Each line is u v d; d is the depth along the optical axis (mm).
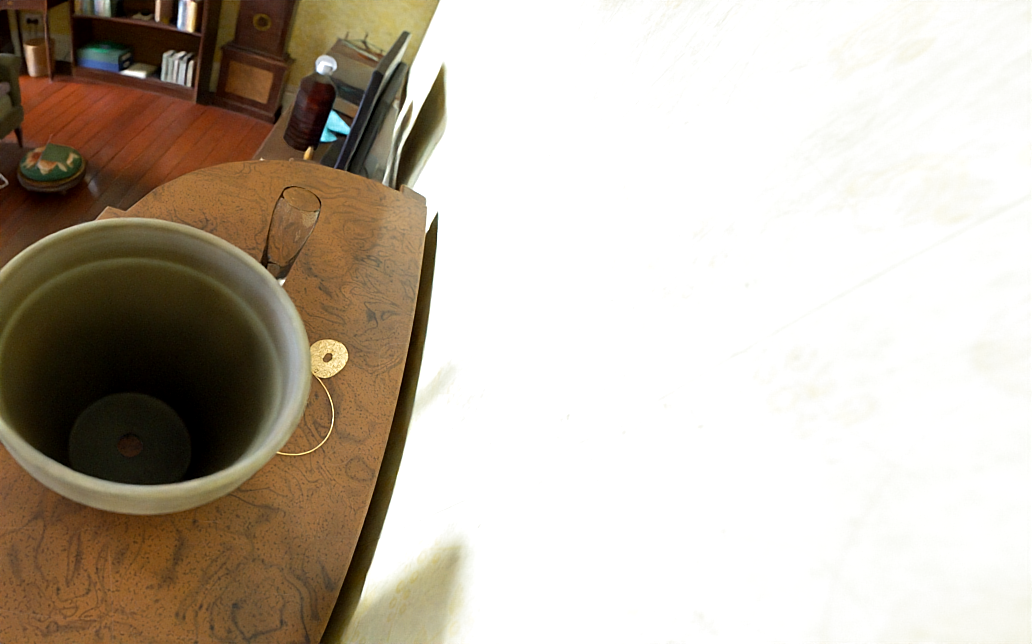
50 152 1989
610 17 145
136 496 273
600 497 177
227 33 2058
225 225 611
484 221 442
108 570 475
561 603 185
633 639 125
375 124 886
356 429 514
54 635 457
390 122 1382
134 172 2202
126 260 374
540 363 273
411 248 607
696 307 112
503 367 333
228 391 416
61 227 2073
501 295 364
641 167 147
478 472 329
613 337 185
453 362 449
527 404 281
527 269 317
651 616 118
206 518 487
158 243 354
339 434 512
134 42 2357
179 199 629
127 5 2078
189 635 454
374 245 605
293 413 285
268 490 494
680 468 119
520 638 208
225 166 657
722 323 95
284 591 464
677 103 101
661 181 129
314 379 533
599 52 172
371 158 1256
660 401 139
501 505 280
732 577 79
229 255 332
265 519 486
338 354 542
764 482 70
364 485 494
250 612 459
